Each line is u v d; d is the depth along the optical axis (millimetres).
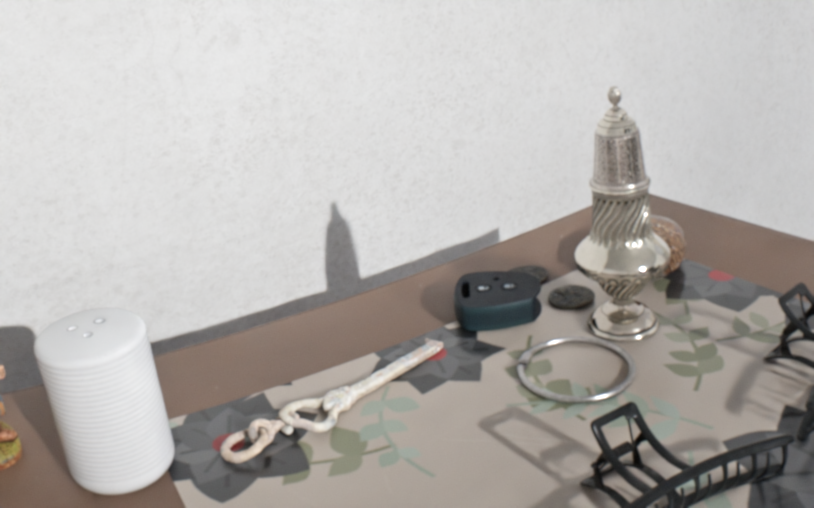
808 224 893
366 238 647
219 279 604
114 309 339
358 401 346
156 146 586
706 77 800
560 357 341
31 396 399
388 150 653
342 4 636
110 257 575
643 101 762
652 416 279
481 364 353
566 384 318
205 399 374
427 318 413
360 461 300
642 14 759
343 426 328
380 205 651
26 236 555
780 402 261
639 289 340
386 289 459
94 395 298
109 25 574
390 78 652
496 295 390
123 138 578
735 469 235
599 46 736
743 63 826
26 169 555
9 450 337
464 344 375
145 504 296
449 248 677
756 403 266
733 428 256
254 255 613
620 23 747
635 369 311
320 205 632
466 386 338
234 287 608
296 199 625
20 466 334
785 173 867
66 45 563
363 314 434
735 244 401
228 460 316
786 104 863
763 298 337
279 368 392
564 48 719
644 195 336
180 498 297
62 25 562
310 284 631
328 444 317
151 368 317
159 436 312
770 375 280
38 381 557
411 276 470
